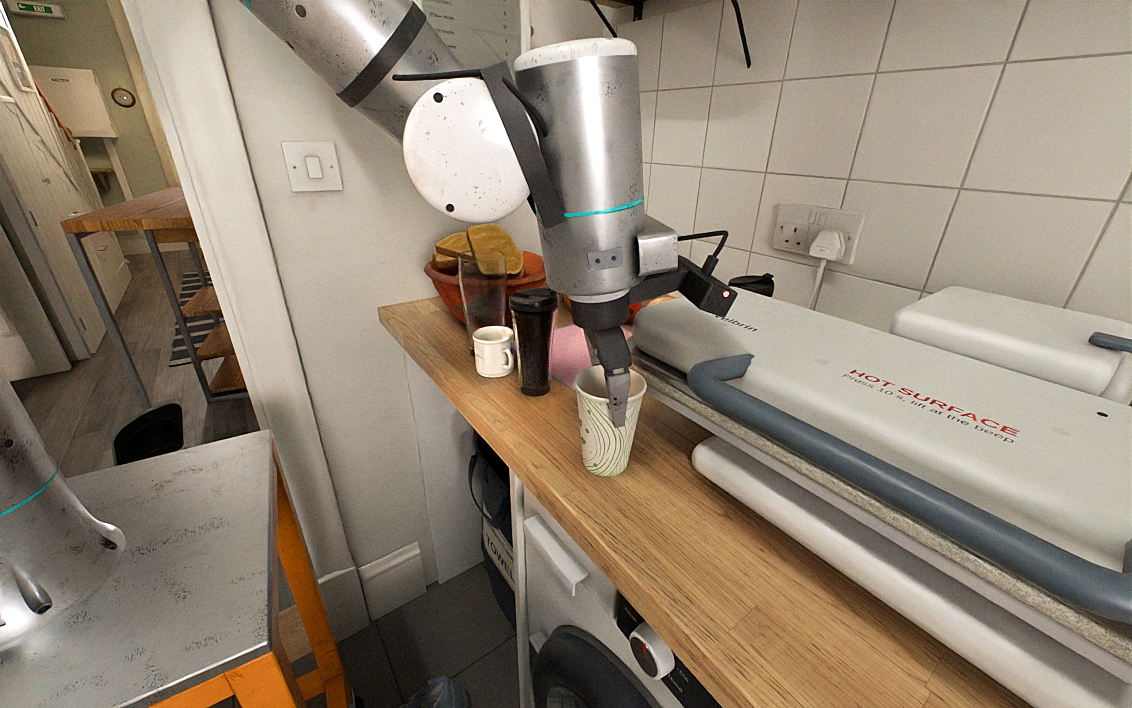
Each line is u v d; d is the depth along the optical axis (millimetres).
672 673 467
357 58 367
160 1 648
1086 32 508
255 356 876
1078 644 267
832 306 802
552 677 642
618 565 414
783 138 802
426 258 1023
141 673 404
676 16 917
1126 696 280
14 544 423
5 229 2303
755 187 866
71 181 3200
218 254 787
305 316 916
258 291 840
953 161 625
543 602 730
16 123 2510
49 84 3984
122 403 2240
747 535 443
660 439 581
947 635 331
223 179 756
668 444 572
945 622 331
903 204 682
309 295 907
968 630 321
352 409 1044
